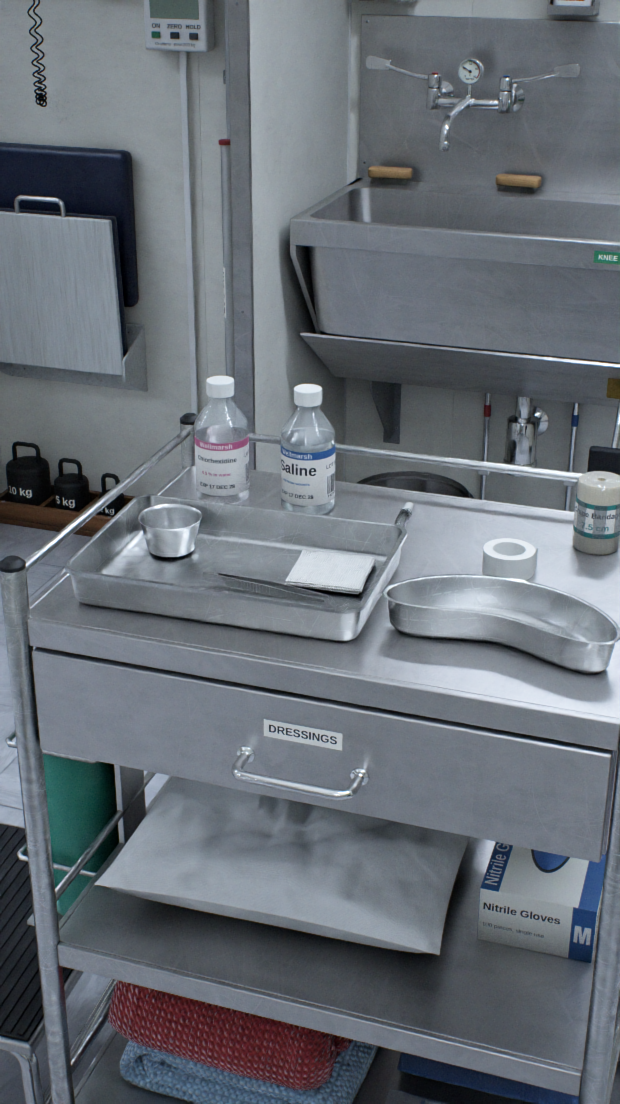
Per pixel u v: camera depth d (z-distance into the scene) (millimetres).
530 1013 1419
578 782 1212
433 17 2963
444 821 1274
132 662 1322
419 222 3041
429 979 1463
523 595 1335
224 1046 1566
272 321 2830
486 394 3235
